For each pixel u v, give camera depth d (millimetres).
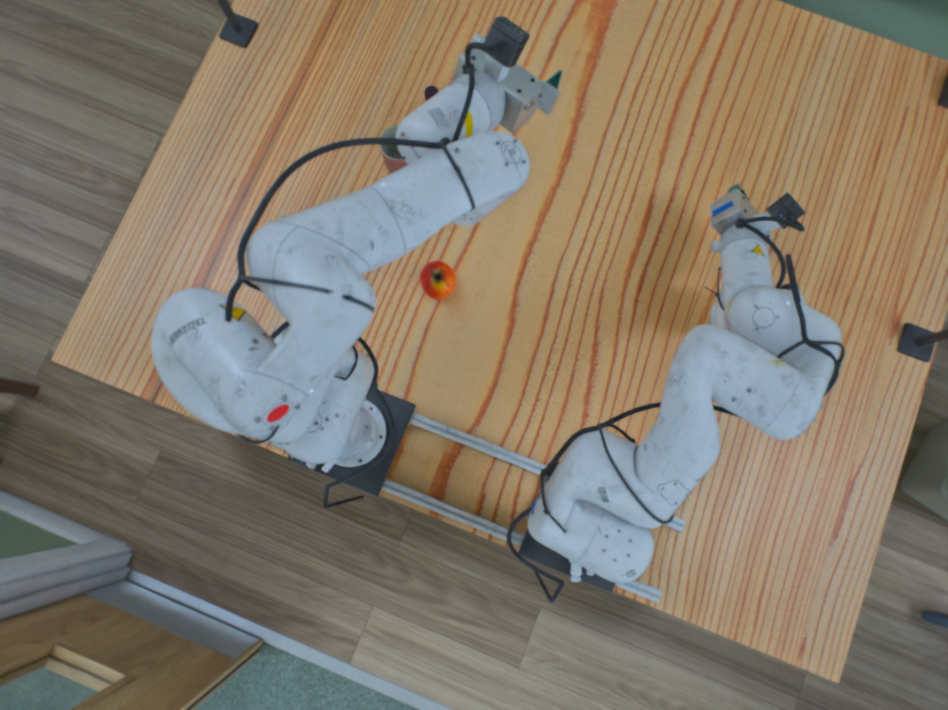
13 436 2056
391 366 1298
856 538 1251
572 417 1284
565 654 1963
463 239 1340
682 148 1374
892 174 1368
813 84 1399
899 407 1291
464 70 854
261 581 1991
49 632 1502
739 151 1374
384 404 1054
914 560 2012
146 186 1354
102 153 2206
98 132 2218
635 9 1425
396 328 1310
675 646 1968
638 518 874
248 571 1995
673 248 1340
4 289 2130
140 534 2011
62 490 2030
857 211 1355
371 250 715
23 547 1708
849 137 1380
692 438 803
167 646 1671
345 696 1941
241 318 693
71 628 1561
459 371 1297
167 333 692
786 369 810
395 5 1423
